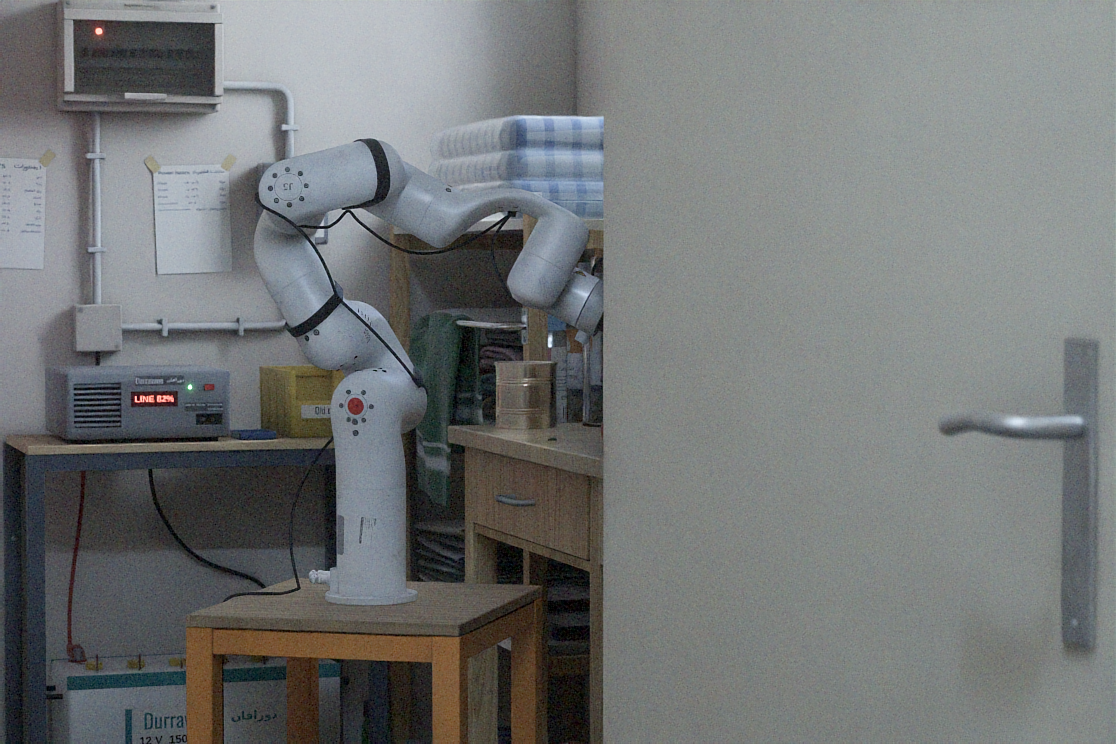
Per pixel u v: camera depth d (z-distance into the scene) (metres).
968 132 1.982
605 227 2.910
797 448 2.292
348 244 5.291
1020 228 1.907
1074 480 1.828
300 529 5.285
